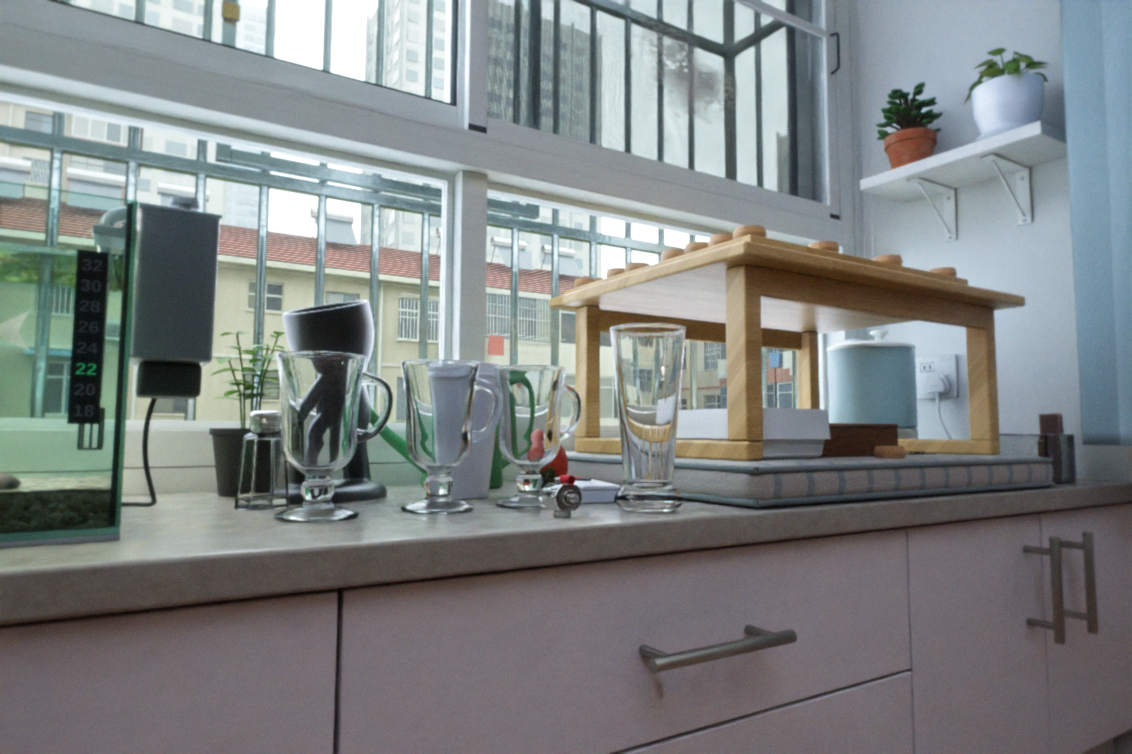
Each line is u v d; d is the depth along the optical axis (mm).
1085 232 1120
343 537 519
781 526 715
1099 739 1059
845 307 894
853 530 774
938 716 856
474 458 814
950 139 1472
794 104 1554
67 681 417
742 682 694
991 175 1382
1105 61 1062
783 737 718
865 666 792
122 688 431
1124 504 1154
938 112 1496
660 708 641
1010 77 1247
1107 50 1061
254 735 467
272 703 474
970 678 896
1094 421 1100
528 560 564
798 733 730
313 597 492
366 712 505
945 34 1491
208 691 455
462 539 536
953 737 869
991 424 1053
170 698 444
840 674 769
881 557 819
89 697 422
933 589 867
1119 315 1027
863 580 800
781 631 674
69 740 416
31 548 465
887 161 1591
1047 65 1322
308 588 477
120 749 428
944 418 1455
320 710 489
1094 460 1229
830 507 757
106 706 426
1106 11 1066
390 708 514
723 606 688
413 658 526
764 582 719
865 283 910
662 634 647
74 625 421
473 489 814
